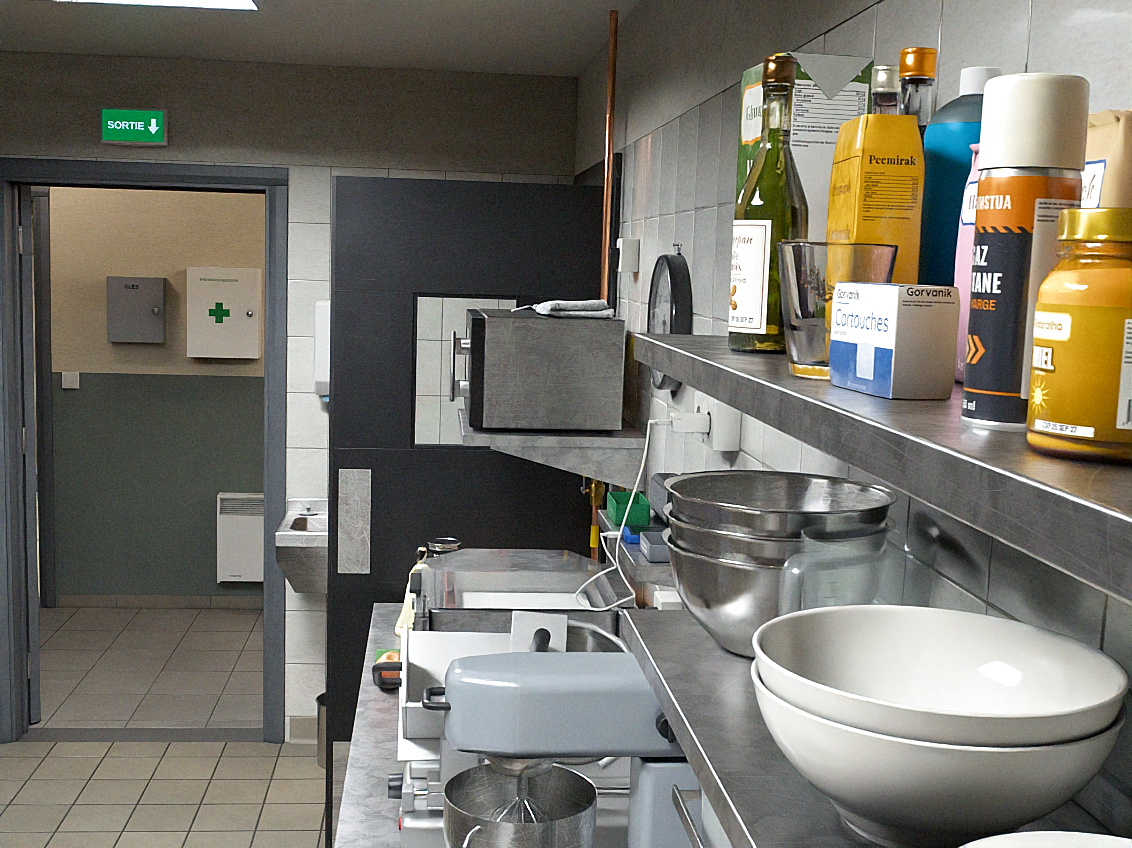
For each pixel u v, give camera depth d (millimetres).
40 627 6164
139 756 4638
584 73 4427
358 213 3542
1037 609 1075
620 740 1678
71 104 4461
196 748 4732
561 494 3699
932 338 779
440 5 3395
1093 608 984
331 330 3587
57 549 6479
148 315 6303
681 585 1318
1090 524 446
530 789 1850
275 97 4526
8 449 4588
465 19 3583
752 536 1233
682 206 2644
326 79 4535
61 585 6504
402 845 2036
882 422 662
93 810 4175
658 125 2945
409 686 2242
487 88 4593
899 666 1034
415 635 2286
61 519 6462
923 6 1353
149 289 6288
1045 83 619
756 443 2011
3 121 4446
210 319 6277
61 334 6347
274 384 4638
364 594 3680
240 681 5492
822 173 1268
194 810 4205
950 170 994
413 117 4581
